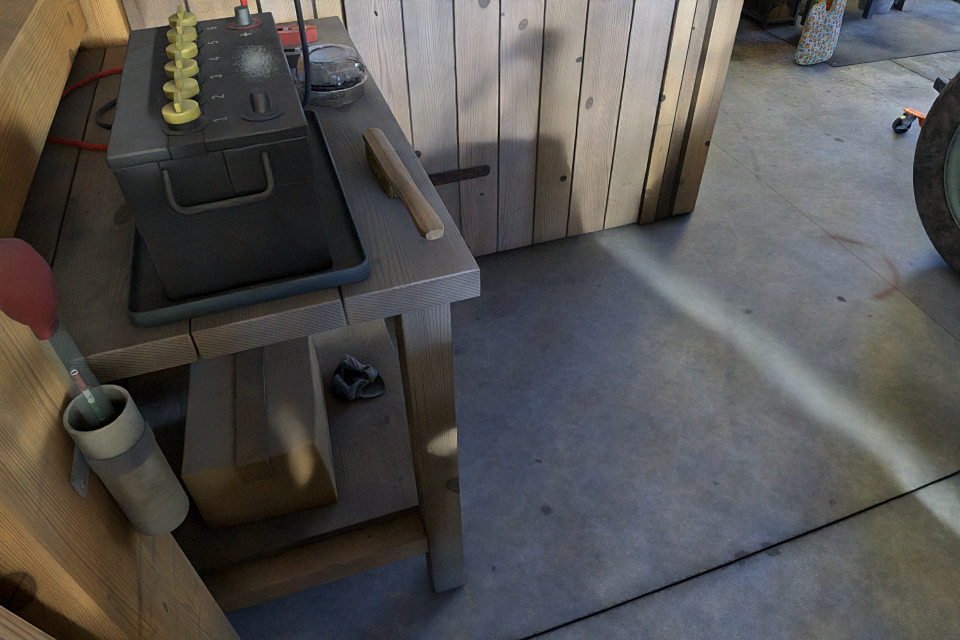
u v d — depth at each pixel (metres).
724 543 1.314
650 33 1.706
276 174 0.627
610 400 1.597
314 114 0.967
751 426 1.533
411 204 0.744
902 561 1.276
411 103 1.618
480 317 1.822
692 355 1.706
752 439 1.505
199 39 0.778
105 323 0.663
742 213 2.194
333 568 1.082
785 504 1.378
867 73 3.089
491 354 1.716
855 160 2.461
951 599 1.215
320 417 1.116
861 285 1.911
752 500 1.387
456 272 0.719
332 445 1.229
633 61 1.744
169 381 1.351
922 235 2.098
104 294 0.698
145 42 0.773
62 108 1.051
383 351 1.411
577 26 1.629
